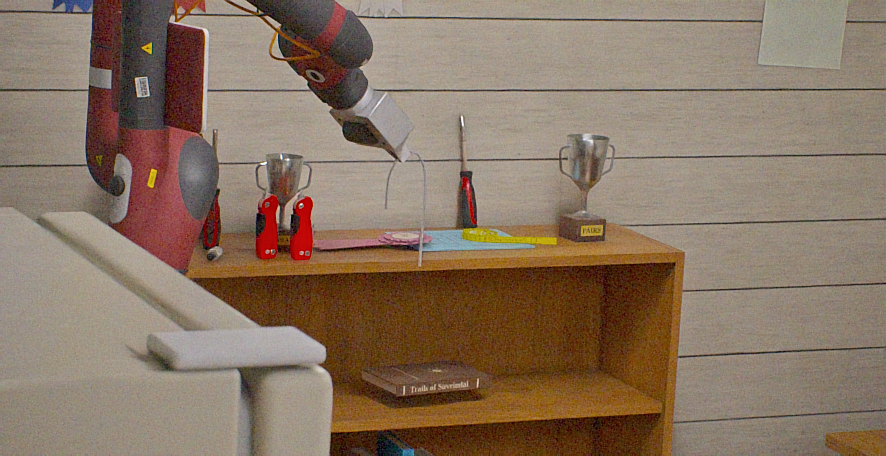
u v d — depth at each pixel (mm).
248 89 4749
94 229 1990
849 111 5311
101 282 1778
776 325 5336
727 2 5141
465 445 5036
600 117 5070
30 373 1512
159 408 1532
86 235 1964
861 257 5393
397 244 4741
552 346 5076
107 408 1519
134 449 1531
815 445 5436
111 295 1738
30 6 4549
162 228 3943
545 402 4838
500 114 4977
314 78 4295
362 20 4817
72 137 4626
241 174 4774
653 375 4922
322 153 4835
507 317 5021
